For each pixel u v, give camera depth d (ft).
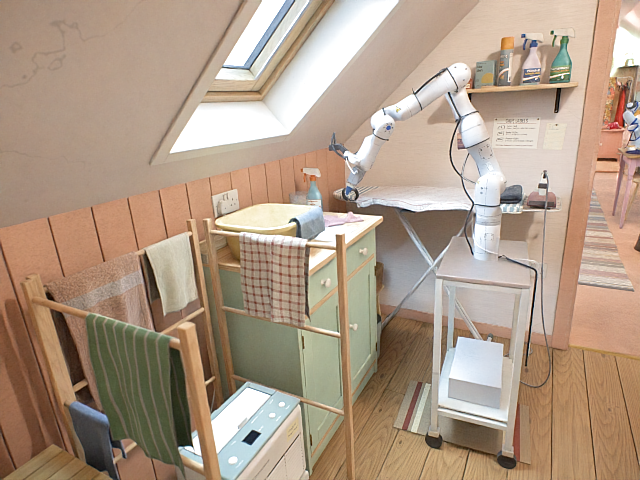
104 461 3.349
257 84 5.477
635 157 13.143
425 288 8.676
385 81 6.863
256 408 4.144
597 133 6.415
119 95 2.901
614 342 7.796
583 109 6.440
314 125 6.302
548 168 6.916
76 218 3.781
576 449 5.526
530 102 6.751
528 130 6.881
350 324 6.007
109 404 2.881
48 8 2.048
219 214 5.406
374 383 7.052
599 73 6.174
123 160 3.614
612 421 5.954
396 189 7.845
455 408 5.386
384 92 7.377
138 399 2.670
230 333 5.244
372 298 6.747
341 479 5.288
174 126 3.648
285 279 4.230
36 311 3.166
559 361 7.343
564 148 6.719
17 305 3.420
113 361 2.772
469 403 5.459
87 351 3.647
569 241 7.057
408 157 7.998
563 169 6.816
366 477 5.295
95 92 2.726
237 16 3.002
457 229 7.969
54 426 3.799
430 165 7.842
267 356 5.042
